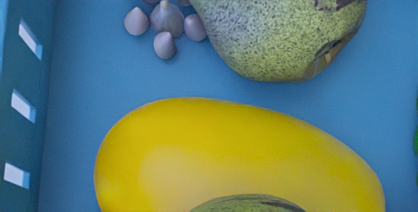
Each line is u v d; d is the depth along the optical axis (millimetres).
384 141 443
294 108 445
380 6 455
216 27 399
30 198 417
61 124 444
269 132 375
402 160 441
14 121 374
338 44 419
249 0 384
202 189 359
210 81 448
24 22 385
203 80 448
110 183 375
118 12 454
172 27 440
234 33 391
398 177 439
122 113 445
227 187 359
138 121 379
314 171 369
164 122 373
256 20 383
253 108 390
